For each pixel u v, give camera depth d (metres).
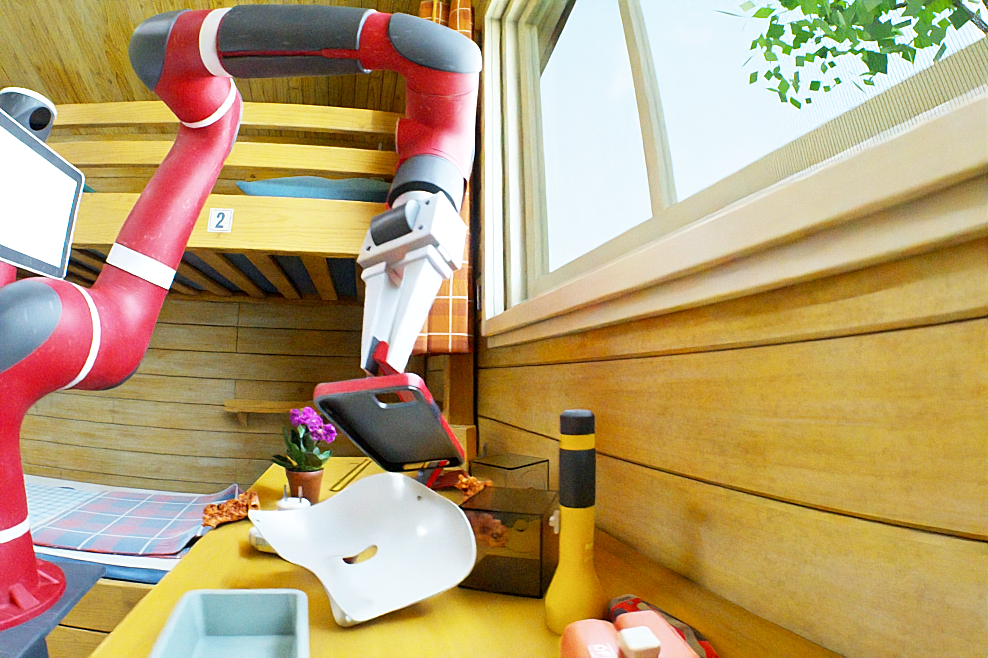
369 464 0.853
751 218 0.255
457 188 0.465
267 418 1.710
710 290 0.315
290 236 0.988
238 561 0.344
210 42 0.403
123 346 0.461
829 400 0.230
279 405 1.603
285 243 0.981
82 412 1.439
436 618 0.283
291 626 0.233
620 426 0.467
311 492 0.554
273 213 0.982
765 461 0.275
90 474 1.405
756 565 0.265
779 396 0.270
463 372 1.043
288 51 0.415
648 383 0.424
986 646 0.107
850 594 0.188
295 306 1.822
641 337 0.441
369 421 0.312
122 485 1.449
